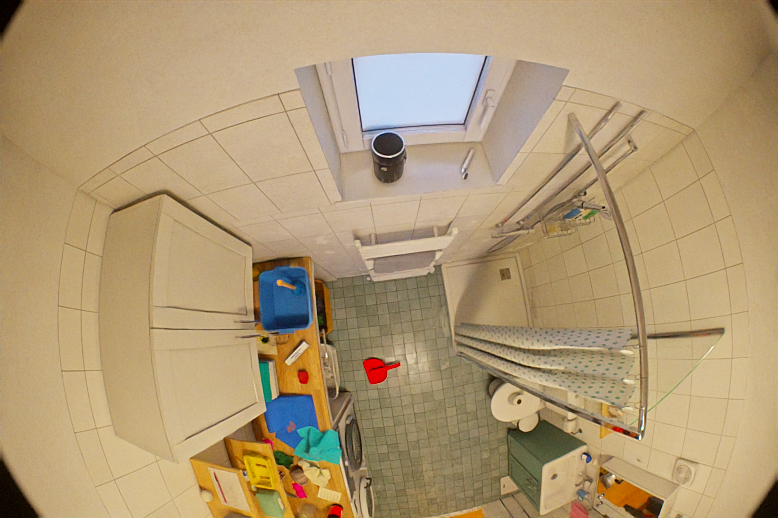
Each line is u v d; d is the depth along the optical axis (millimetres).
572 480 1166
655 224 858
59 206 310
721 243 459
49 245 270
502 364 1183
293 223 1055
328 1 267
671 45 232
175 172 545
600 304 1335
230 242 961
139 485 305
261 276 1390
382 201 987
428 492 1823
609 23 260
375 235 1369
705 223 544
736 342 326
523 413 1673
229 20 244
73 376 269
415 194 942
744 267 333
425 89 730
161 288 528
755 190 247
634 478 614
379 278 2140
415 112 833
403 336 2294
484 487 1820
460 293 2372
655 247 872
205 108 400
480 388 2153
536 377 853
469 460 1932
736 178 338
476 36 356
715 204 475
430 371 2204
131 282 492
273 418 1239
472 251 2110
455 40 367
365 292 2401
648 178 858
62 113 170
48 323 228
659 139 615
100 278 488
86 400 285
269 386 1215
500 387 1759
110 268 499
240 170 631
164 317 518
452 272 2426
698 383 492
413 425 2054
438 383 2172
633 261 432
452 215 1235
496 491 1794
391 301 2381
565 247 1698
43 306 220
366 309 2358
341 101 694
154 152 442
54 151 222
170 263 589
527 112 640
